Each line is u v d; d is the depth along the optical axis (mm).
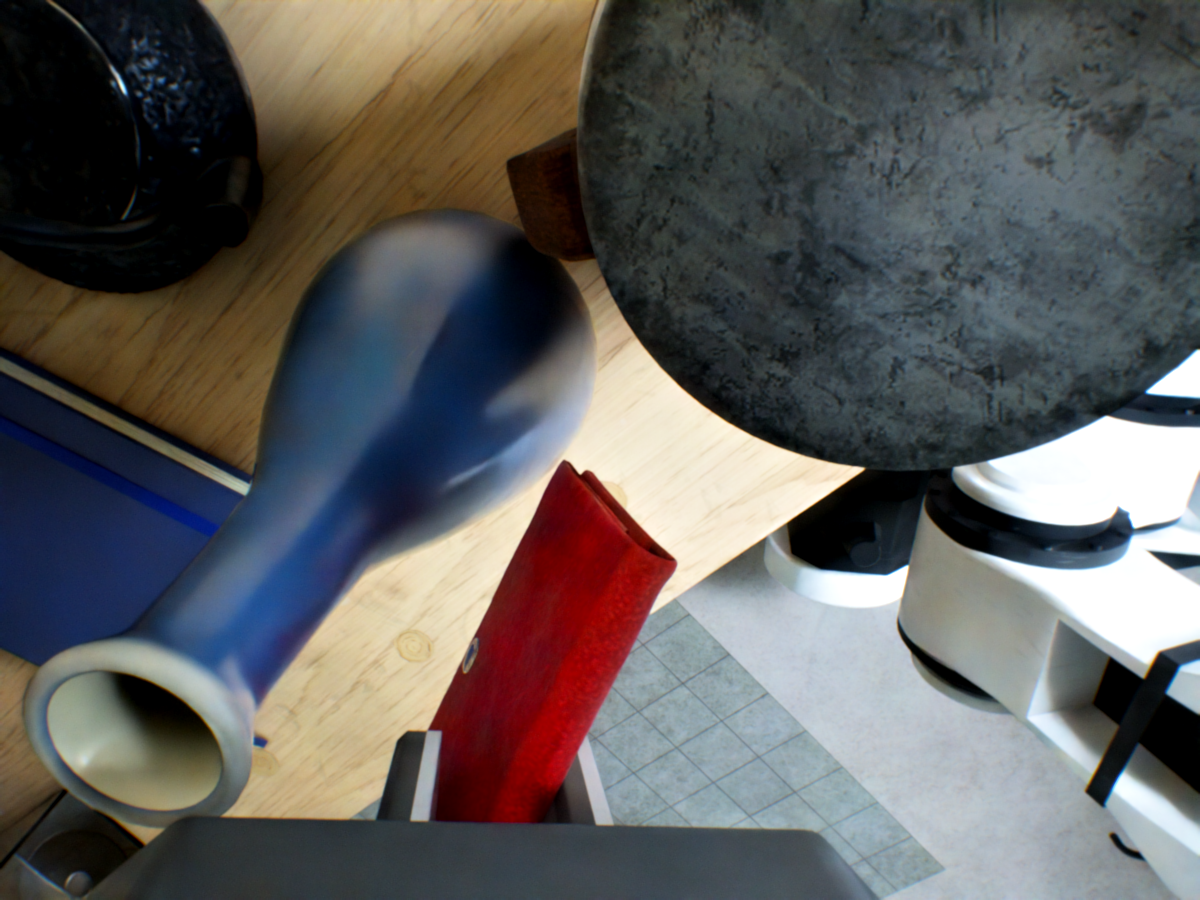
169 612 142
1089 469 655
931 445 157
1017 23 127
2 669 455
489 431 222
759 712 1507
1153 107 128
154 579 394
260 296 349
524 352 239
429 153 317
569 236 202
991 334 146
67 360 372
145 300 355
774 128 139
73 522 386
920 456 158
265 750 456
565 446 273
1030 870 1583
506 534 382
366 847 119
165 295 353
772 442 163
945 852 1590
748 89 138
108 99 259
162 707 150
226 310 353
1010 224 139
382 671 424
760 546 1369
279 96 315
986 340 147
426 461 203
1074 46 127
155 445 376
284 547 163
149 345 364
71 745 138
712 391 161
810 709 1491
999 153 134
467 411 216
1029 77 129
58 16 251
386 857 118
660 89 140
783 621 1422
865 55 132
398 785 161
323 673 429
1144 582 606
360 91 311
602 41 139
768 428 162
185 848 116
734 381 159
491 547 386
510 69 301
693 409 346
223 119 282
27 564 399
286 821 124
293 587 159
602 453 359
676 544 373
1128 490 832
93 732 141
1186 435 856
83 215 275
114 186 270
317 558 168
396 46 303
